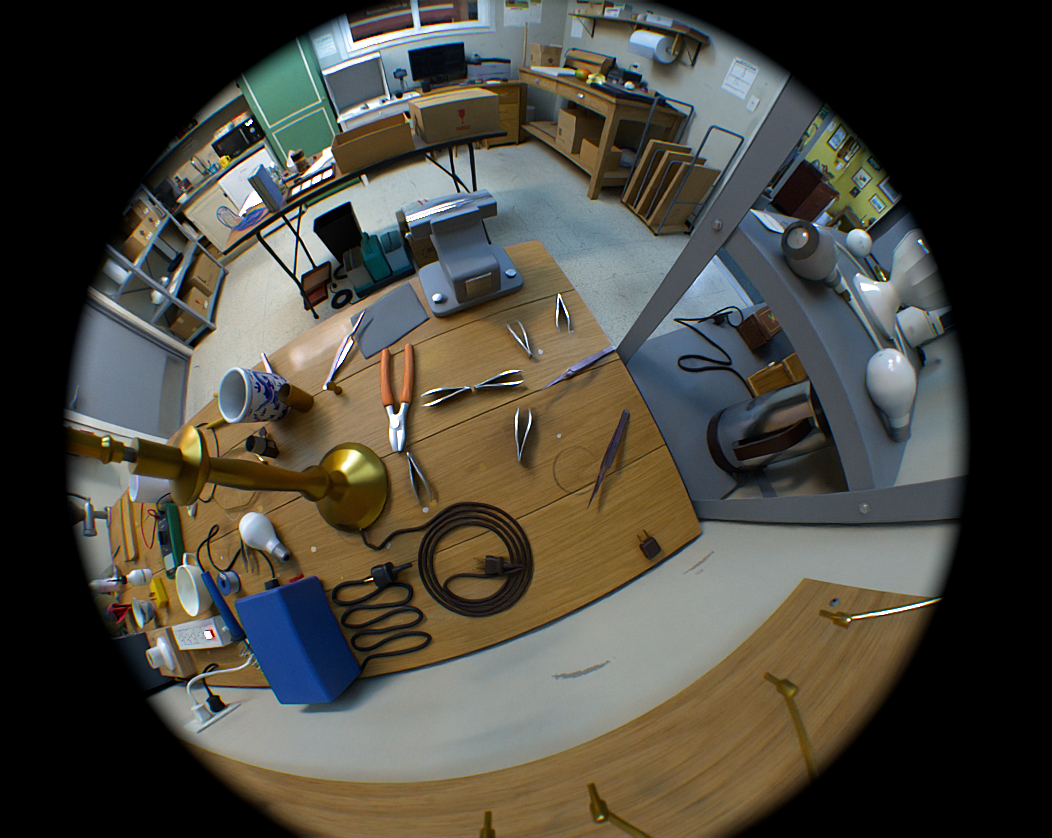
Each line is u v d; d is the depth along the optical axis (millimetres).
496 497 361
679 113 946
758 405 327
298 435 369
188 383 1321
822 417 215
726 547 288
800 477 304
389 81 1112
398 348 405
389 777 109
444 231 337
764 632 112
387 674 309
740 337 509
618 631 250
